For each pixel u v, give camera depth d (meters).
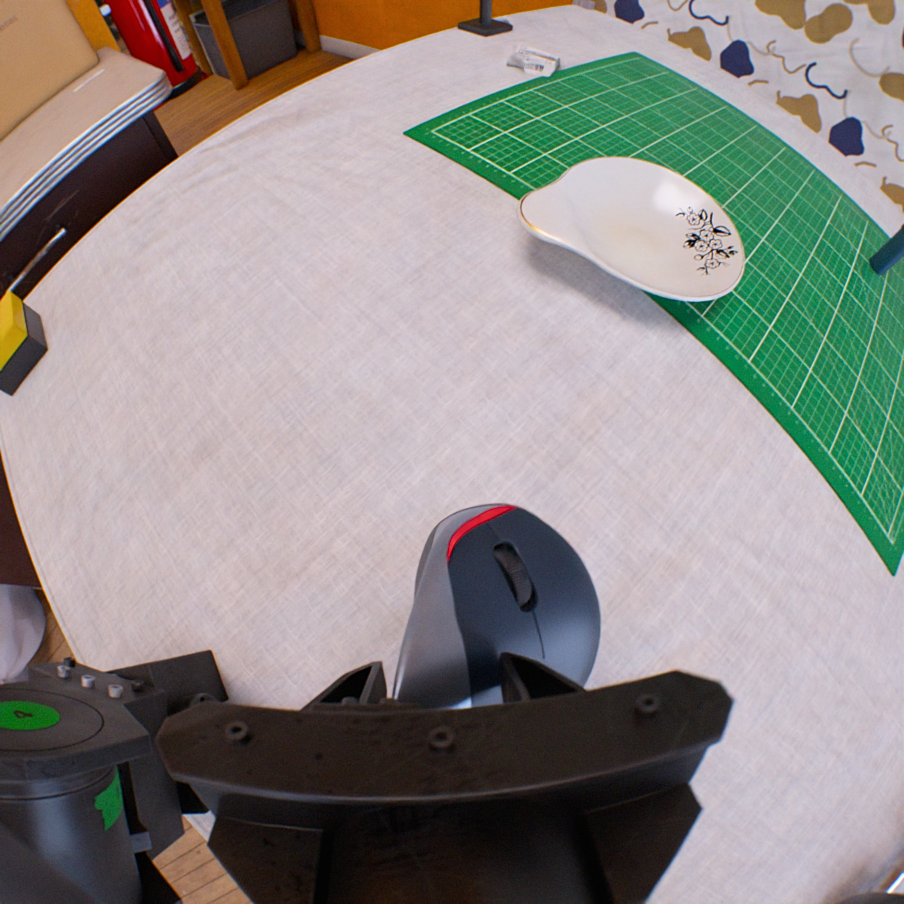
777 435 0.263
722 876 0.168
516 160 0.334
